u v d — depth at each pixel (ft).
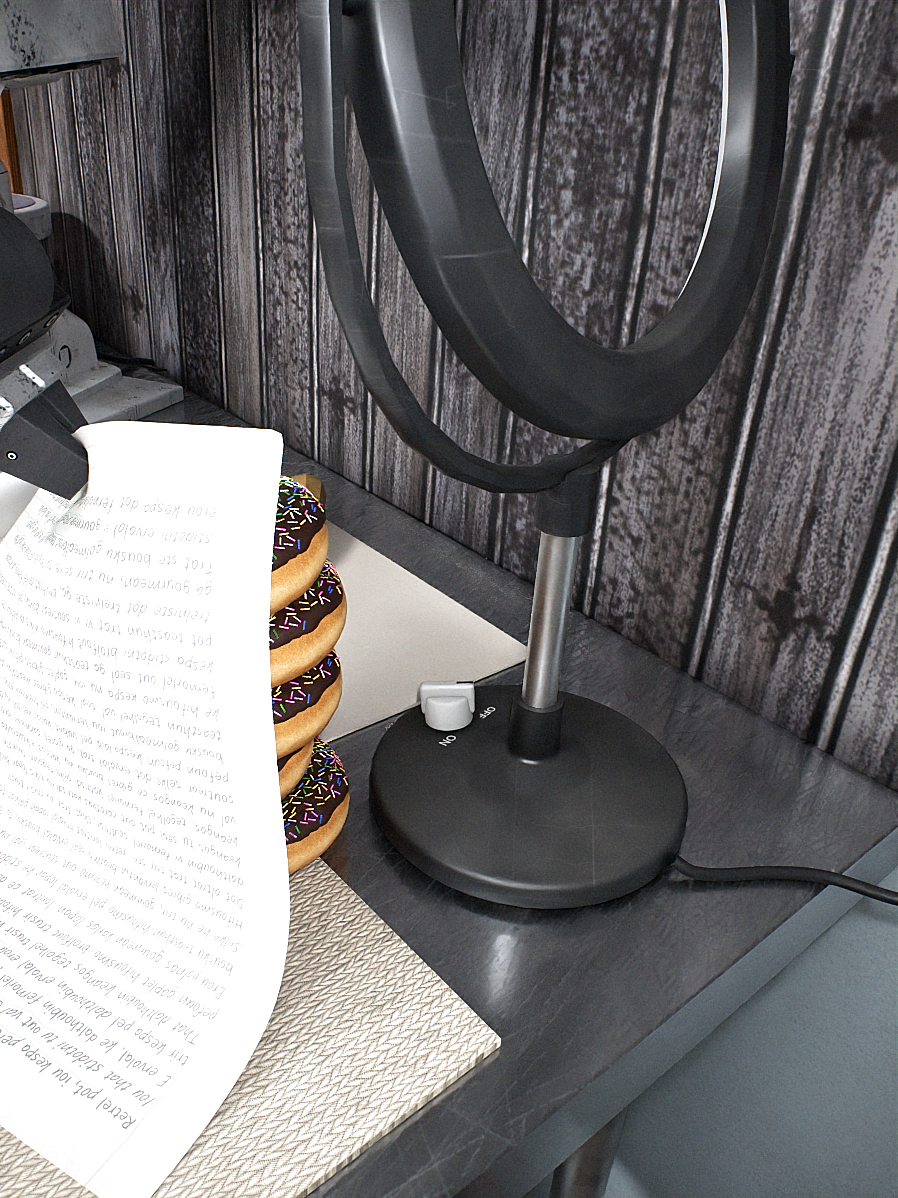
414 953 1.225
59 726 1.181
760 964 1.344
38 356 1.116
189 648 1.009
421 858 1.349
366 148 0.776
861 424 1.558
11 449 1.085
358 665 1.844
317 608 1.168
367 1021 1.130
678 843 1.417
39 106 4.019
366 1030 1.119
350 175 2.448
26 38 0.831
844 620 1.678
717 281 1.254
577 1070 1.107
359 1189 0.968
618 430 1.090
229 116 2.845
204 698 1.021
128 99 3.330
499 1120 1.046
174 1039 1.075
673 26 1.626
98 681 1.081
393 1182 0.977
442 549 2.360
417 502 2.602
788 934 1.374
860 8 1.384
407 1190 0.971
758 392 1.689
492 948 1.261
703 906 1.353
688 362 1.184
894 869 1.752
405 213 0.796
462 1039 1.117
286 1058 1.079
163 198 3.321
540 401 0.964
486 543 2.423
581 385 0.992
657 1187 2.609
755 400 1.698
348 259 0.791
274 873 1.064
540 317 0.914
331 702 1.244
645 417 1.117
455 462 1.021
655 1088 2.497
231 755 1.033
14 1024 1.087
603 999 1.199
